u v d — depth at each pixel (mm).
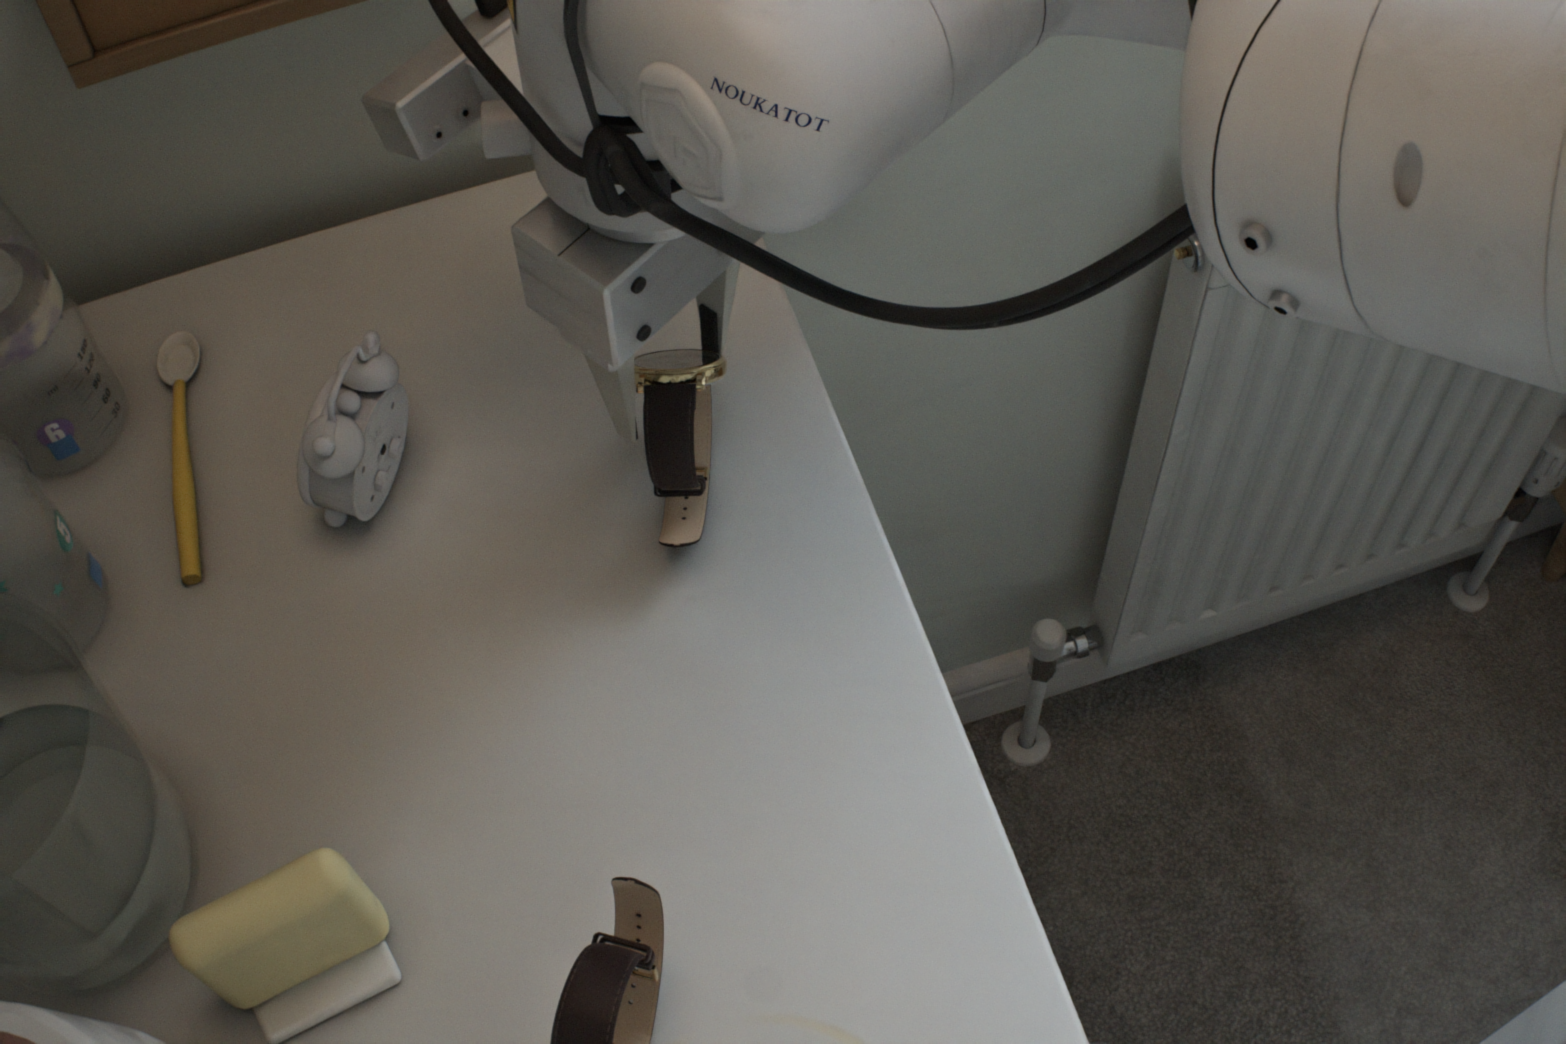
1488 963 1366
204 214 753
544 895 568
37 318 610
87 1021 424
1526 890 1401
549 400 686
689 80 372
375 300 722
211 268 739
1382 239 269
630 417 612
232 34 653
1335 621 1566
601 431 677
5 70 641
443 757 598
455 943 559
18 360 613
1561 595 1568
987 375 1082
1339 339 1048
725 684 611
